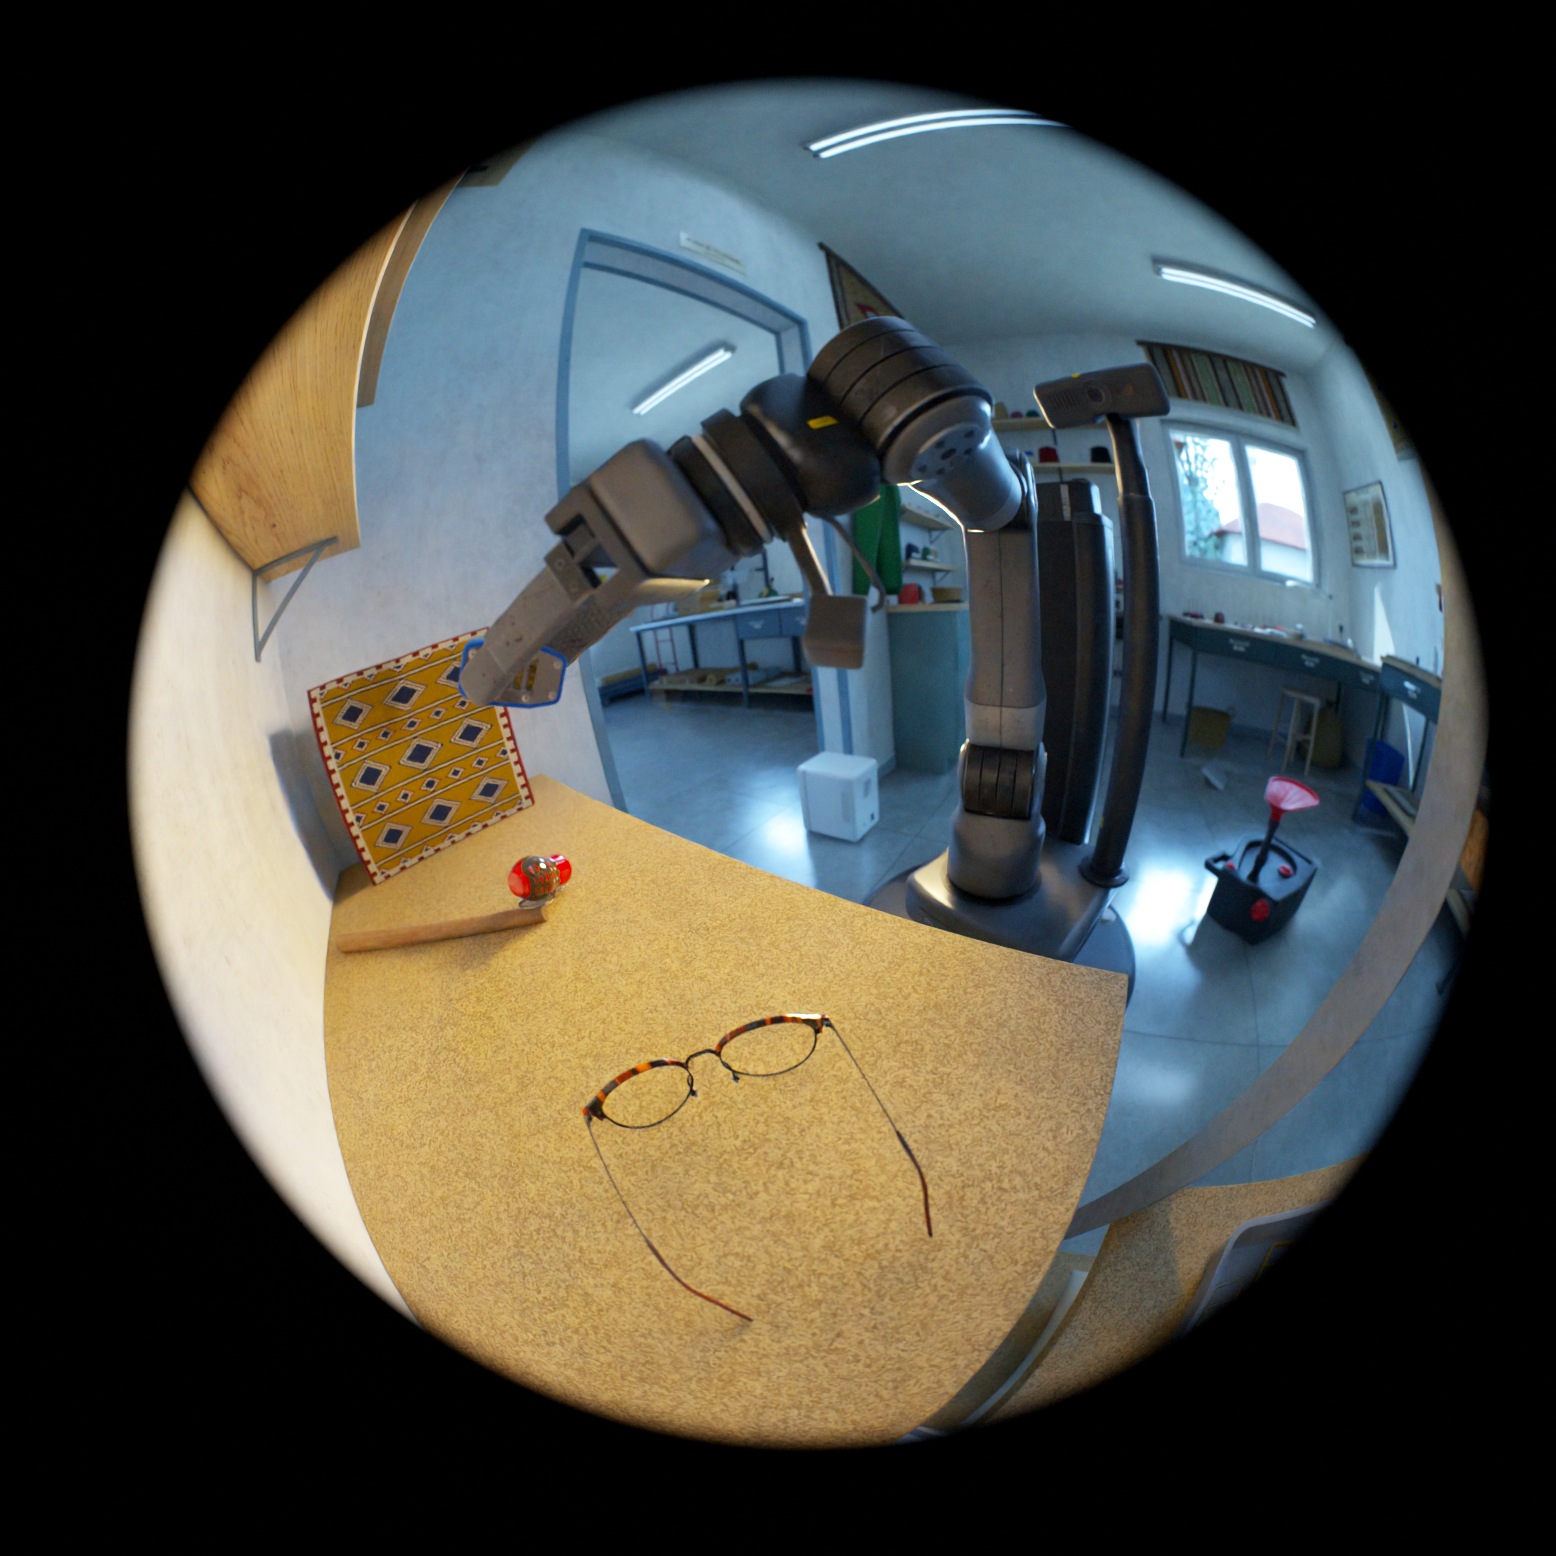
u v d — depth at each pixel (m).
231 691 0.116
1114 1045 0.163
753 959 0.279
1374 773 0.738
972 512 0.264
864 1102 0.171
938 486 0.193
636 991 0.252
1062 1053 0.171
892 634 1.901
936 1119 0.155
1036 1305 0.137
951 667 1.794
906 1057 0.194
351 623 0.388
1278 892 0.609
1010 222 0.617
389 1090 0.122
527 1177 0.110
